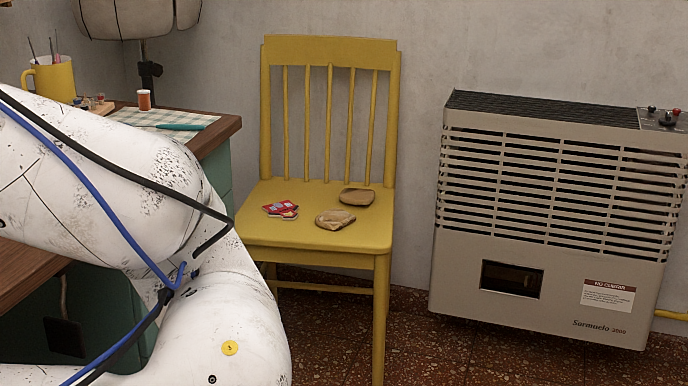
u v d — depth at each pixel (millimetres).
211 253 501
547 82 1721
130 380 396
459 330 2051
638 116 1612
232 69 1967
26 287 901
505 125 1618
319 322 2076
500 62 1735
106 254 389
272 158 2050
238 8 1885
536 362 1926
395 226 2021
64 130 380
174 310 436
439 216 1867
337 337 2012
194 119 1431
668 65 1622
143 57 1752
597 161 1588
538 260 1736
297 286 1885
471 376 1870
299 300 2177
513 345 1991
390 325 2068
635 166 1567
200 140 1330
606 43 1643
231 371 373
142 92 1441
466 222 1785
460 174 1702
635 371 1898
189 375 374
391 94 1787
